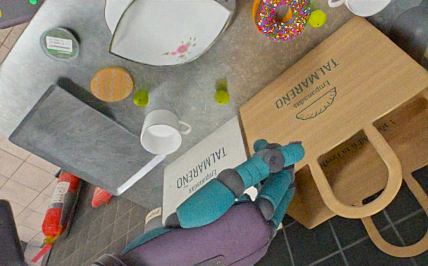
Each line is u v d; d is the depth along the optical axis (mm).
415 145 564
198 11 546
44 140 732
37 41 584
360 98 497
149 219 797
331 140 493
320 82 581
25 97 656
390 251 502
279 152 232
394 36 625
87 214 1517
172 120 689
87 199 1621
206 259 201
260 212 216
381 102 465
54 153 760
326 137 504
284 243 675
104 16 551
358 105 492
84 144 751
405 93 445
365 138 645
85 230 1434
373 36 547
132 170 822
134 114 712
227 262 210
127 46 523
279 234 696
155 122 667
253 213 214
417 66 454
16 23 1174
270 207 220
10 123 694
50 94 656
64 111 686
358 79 520
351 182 615
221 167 671
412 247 483
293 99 609
